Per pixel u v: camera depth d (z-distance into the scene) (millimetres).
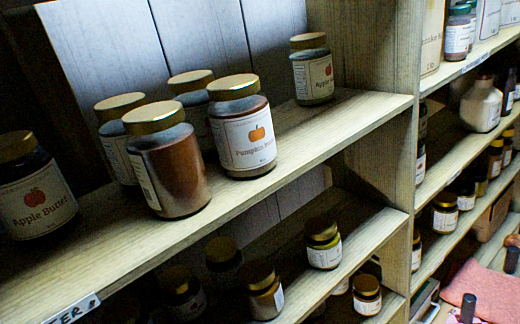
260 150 443
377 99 640
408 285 866
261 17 736
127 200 473
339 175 874
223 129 428
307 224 647
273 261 702
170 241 376
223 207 415
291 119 629
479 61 770
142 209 445
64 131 484
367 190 823
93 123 578
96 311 675
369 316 858
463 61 748
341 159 843
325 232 618
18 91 501
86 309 330
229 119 417
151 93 628
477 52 787
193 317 595
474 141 975
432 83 663
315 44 611
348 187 868
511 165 1303
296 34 812
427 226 1098
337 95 699
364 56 670
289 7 777
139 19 581
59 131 482
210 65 689
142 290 638
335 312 885
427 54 674
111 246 387
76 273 357
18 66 494
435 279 1194
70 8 515
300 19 807
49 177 394
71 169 576
